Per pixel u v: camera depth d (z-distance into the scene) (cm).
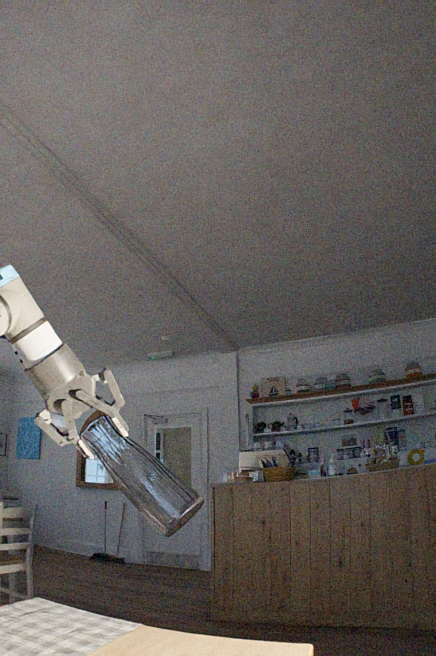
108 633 64.5
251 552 253.0
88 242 289.7
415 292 358.3
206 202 249.8
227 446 465.6
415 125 176.2
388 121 177.0
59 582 322.8
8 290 49.5
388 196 234.4
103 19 130.5
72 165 215.1
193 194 242.6
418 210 244.1
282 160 213.0
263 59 151.0
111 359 547.4
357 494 240.7
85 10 125.9
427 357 409.8
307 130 190.5
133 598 294.2
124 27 135.0
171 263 319.0
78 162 213.2
